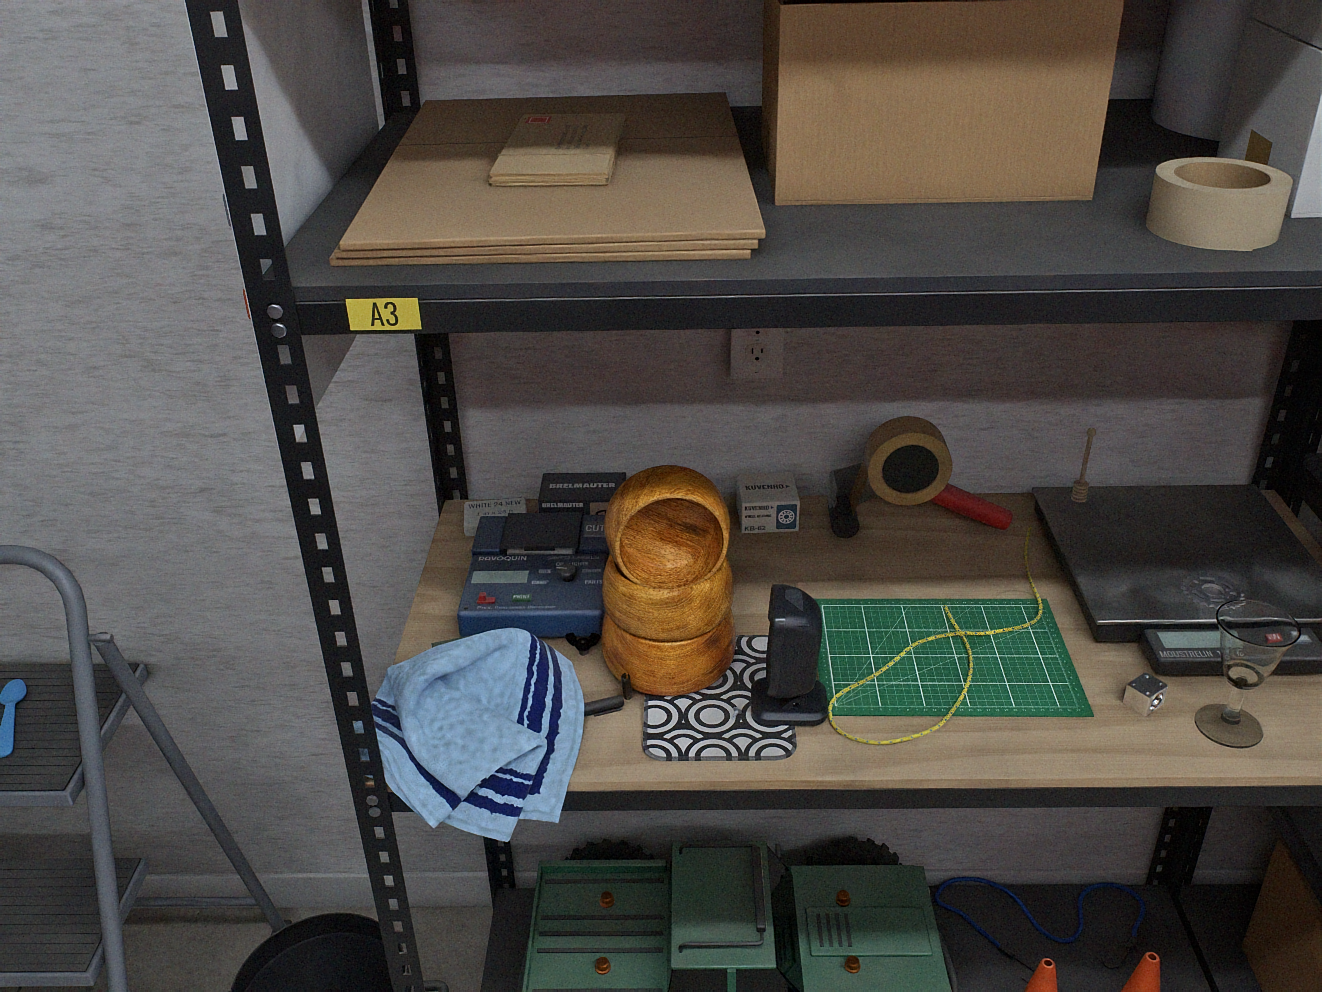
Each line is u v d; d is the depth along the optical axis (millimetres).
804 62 1088
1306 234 1058
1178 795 1287
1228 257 1014
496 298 1009
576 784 1288
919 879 1910
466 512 1716
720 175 1162
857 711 1367
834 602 1544
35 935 1643
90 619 1939
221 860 2220
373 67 1496
